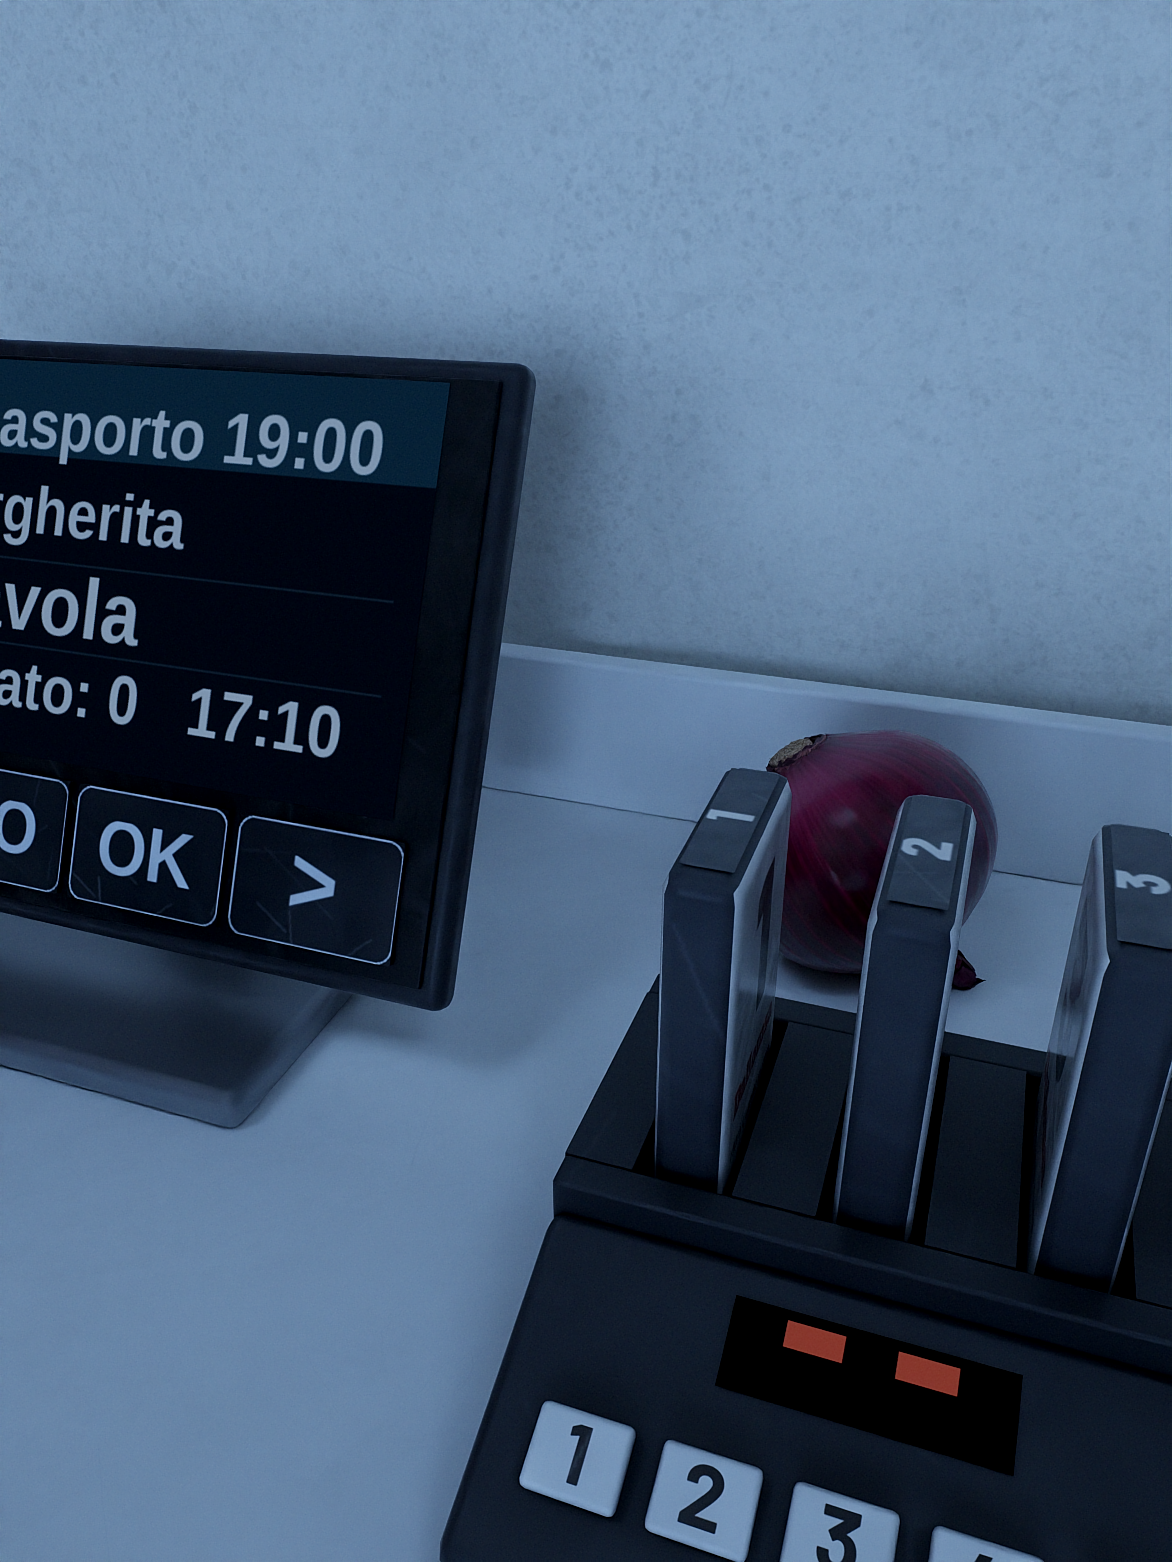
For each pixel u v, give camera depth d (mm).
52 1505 231
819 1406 209
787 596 450
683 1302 224
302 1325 267
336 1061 345
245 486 332
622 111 398
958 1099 257
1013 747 412
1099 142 358
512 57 403
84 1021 342
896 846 222
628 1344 221
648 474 448
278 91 434
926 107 369
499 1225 291
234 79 437
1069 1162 209
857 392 411
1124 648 417
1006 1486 198
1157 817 406
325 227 449
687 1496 198
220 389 334
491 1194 300
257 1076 324
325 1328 266
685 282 415
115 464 345
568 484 460
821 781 349
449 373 315
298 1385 253
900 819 232
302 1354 260
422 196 432
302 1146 315
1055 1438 202
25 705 355
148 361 343
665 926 217
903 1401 208
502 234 429
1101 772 406
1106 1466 198
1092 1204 210
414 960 318
